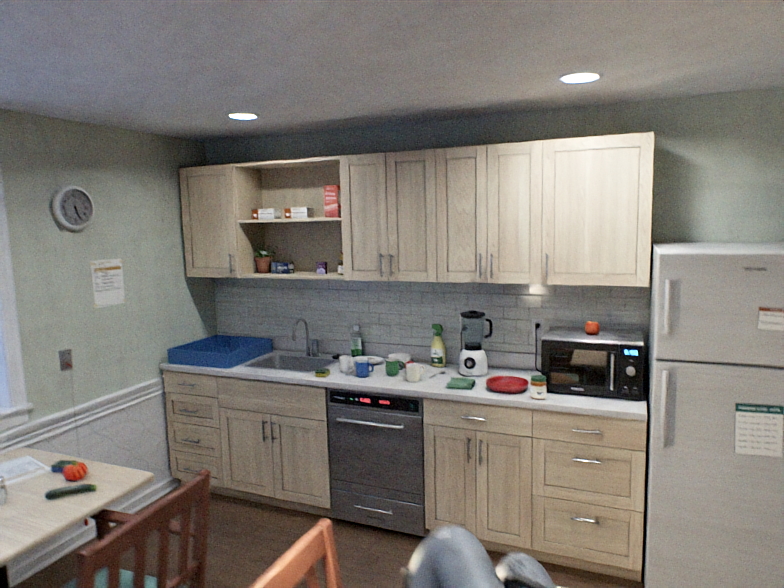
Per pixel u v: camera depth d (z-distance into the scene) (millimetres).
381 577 2935
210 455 3764
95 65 2115
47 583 2955
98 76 2272
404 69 2284
